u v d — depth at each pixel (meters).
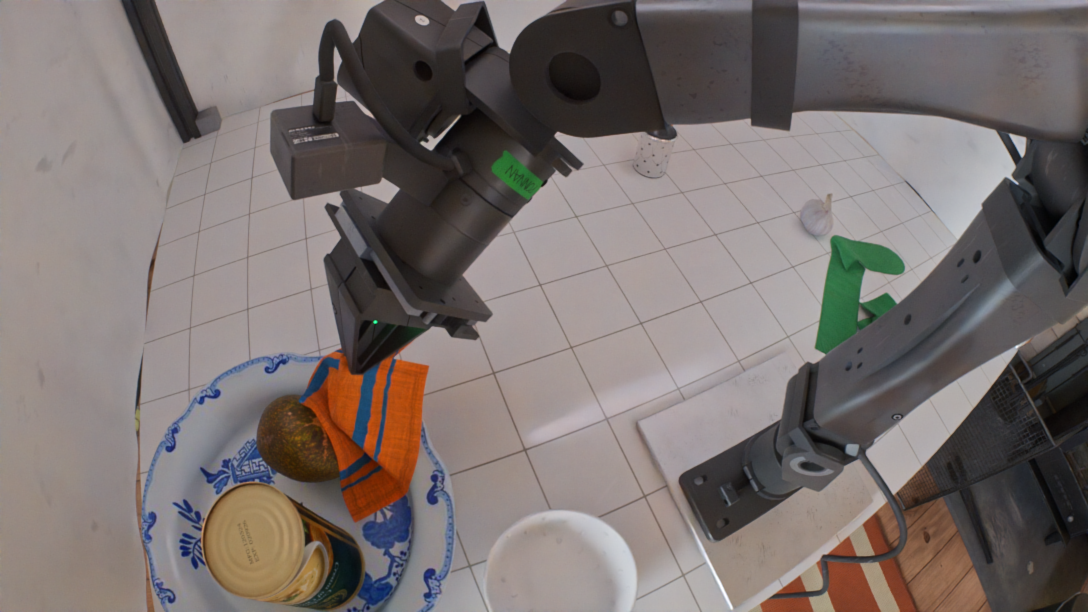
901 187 0.729
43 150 0.281
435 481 0.341
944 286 0.184
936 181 0.678
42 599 0.163
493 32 0.231
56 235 0.295
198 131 0.661
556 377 0.462
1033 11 0.069
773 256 0.580
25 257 0.248
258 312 0.478
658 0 0.138
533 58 0.173
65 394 0.273
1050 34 0.068
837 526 0.368
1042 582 0.828
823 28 0.113
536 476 0.403
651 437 0.422
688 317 0.514
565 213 0.594
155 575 0.256
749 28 0.125
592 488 0.399
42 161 0.279
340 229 0.256
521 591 0.337
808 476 0.307
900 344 0.210
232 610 0.280
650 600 0.340
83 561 0.221
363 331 0.283
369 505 0.361
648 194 0.628
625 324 0.503
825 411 0.265
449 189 0.234
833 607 0.906
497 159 0.230
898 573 0.939
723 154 0.704
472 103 0.228
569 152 0.242
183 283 0.492
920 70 0.104
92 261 0.357
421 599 0.288
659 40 0.144
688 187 0.645
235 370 0.375
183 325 0.458
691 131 0.733
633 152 0.681
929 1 0.094
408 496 0.364
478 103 0.207
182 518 0.306
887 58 0.108
